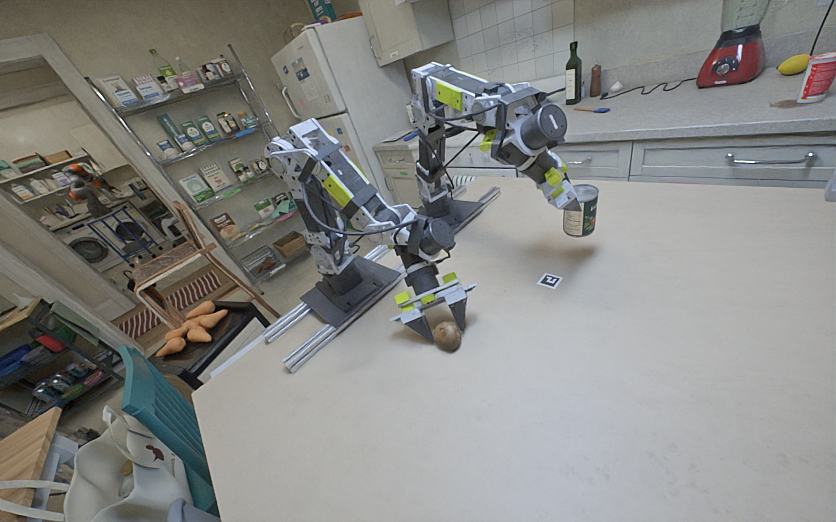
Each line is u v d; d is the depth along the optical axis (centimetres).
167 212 542.7
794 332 44.1
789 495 31.7
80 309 219.2
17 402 198.2
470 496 39.7
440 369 57.0
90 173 451.1
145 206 563.3
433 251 57.5
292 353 68.6
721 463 35.2
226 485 50.9
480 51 185.7
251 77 257.1
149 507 77.7
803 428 35.5
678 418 39.9
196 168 246.6
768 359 42.3
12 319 175.7
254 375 70.8
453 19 185.7
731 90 105.5
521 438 43.5
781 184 87.6
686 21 121.3
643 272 61.4
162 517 81.4
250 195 278.5
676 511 33.1
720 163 94.8
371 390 57.7
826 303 46.1
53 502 158.2
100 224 487.1
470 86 58.7
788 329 44.7
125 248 464.4
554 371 50.1
